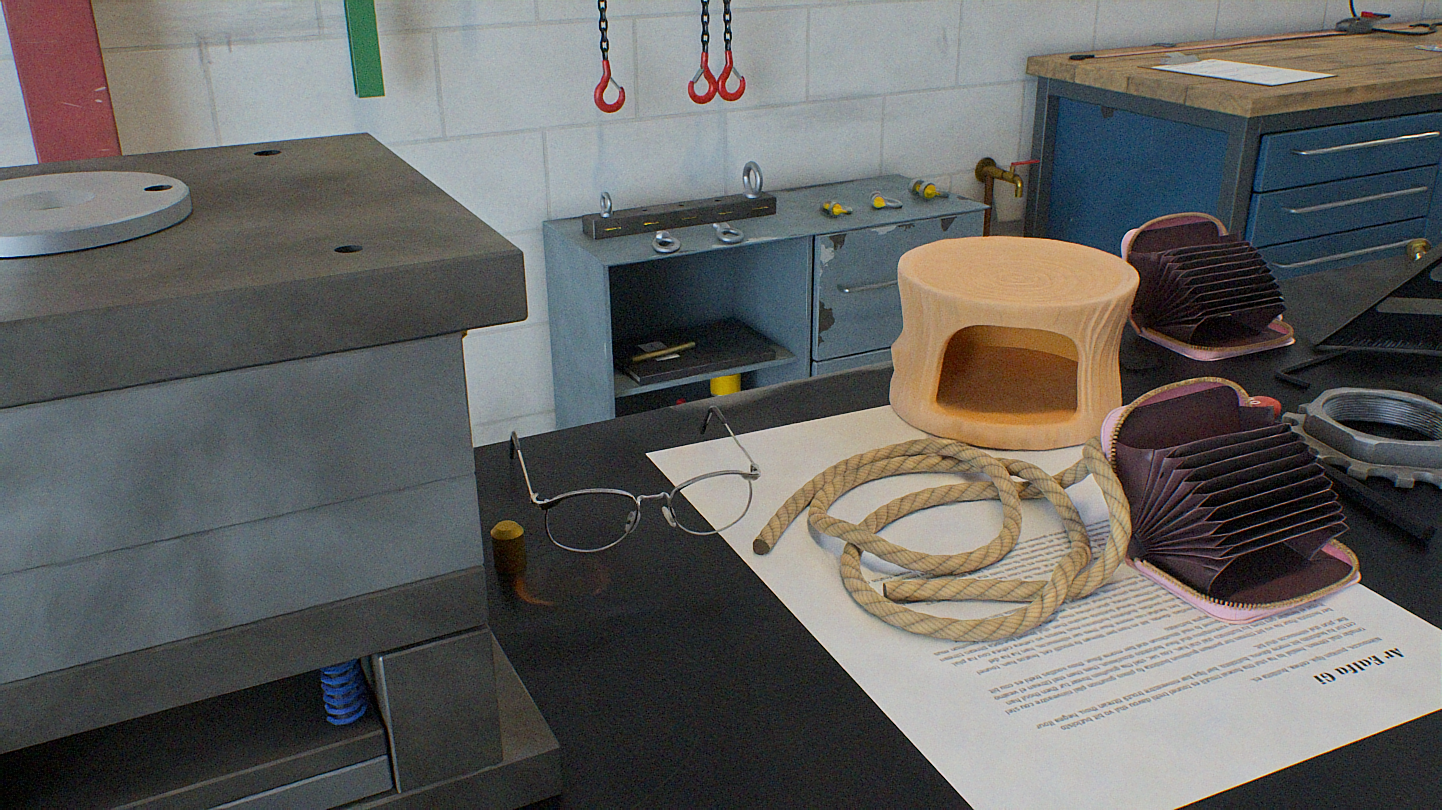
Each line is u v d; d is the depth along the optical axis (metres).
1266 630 0.643
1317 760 0.550
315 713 0.494
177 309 0.391
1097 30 2.969
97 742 0.479
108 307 0.382
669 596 0.680
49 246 0.434
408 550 0.458
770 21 2.571
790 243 2.474
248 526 0.427
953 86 2.837
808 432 0.874
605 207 2.385
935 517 0.758
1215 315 1.082
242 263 0.423
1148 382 0.954
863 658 0.624
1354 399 0.872
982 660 0.621
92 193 0.482
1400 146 2.603
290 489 0.429
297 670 0.455
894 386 0.905
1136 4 2.995
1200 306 1.013
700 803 0.529
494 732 0.506
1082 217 2.898
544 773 0.525
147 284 0.403
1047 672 0.611
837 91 2.703
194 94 2.128
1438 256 0.968
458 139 2.363
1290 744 0.559
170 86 2.106
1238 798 0.528
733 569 0.705
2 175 0.552
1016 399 0.877
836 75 2.688
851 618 0.657
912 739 0.565
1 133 2.019
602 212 2.374
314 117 2.230
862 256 2.460
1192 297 1.002
